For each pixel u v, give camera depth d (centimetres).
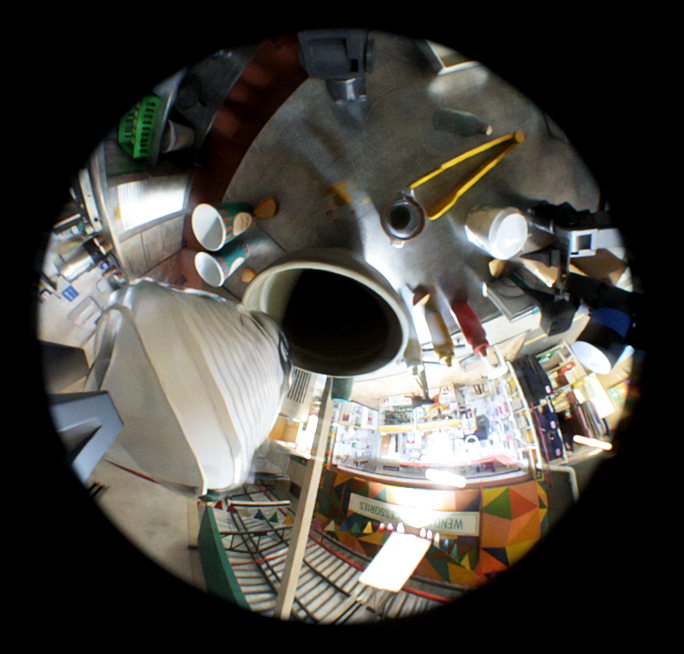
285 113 9.1
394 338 21.0
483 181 11.4
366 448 471.4
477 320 25.7
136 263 55.8
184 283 160.5
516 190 9.0
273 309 25.5
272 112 32.9
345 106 8.2
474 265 24.2
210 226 19.7
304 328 32.5
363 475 254.3
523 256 12.1
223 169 61.6
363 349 28.6
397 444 657.8
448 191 15.7
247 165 16.4
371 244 27.7
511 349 154.9
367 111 8.6
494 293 23.3
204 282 43.1
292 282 28.1
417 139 10.6
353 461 395.5
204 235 19.2
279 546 97.2
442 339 30.1
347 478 260.4
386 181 17.8
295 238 29.1
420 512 120.0
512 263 19.5
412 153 12.8
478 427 256.9
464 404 246.7
